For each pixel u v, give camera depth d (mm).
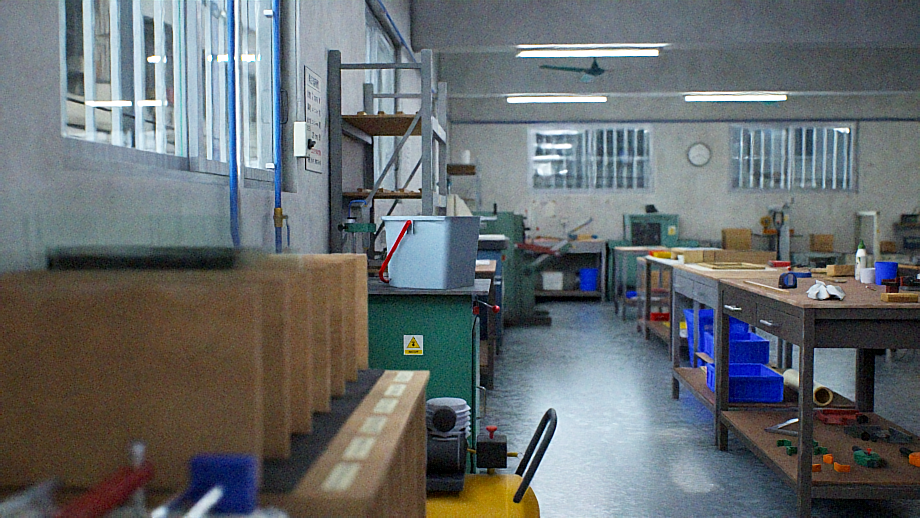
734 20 7391
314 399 1574
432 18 7517
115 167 1930
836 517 3450
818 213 12510
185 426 1131
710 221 12593
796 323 3274
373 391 1783
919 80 10289
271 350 1272
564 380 6302
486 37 7502
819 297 3309
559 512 3513
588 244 11886
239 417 1127
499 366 6886
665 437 4690
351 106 4600
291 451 1321
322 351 1569
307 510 1128
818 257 12541
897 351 7605
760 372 4945
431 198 4005
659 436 4711
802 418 3203
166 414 1132
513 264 9137
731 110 12500
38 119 1515
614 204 12649
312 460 1272
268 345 1271
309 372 1422
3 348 1139
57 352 1135
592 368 6791
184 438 1132
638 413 5255
